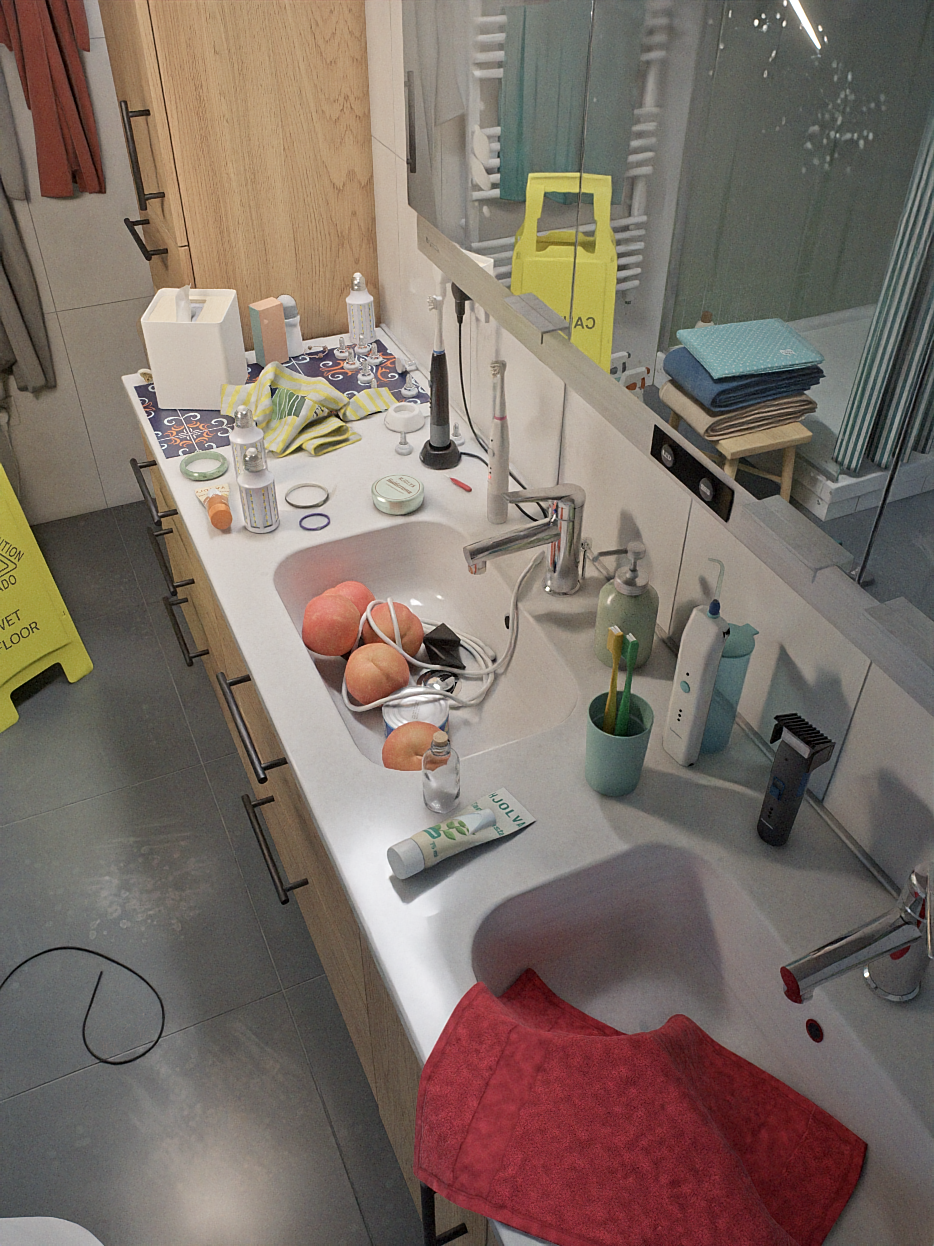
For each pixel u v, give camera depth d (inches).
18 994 74.15
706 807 44.20
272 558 57.11
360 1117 67.81
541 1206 32.09
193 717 94.90
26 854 83.30
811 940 39.40
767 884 41.29
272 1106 68.30
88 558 112.76
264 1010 73.39
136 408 69.47
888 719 38.86
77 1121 67.46
